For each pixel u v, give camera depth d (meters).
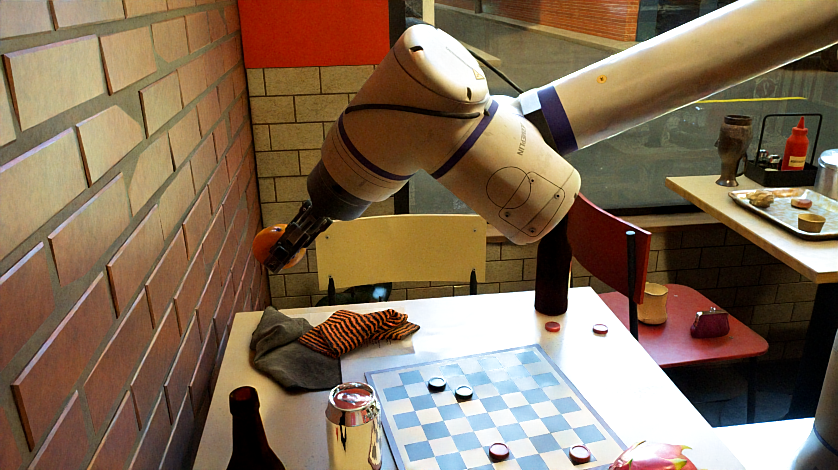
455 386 0.972
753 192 1.712
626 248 1.444
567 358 1.046
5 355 0.472
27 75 0.526
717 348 1.593
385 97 0.602
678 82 0.702
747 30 0.681
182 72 1.051
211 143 1.246
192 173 1.083
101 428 0.643
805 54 0.700
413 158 0.636
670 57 0.700
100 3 0.699
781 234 1.532
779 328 2.279
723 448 0.842
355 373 1.016
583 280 2.112
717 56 0.690
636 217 2.124
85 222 0.628
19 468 0.484
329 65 1.768
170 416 0.875
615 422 0.894
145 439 0.767
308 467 0.820
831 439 0.940
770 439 1.132
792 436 1.139
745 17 0.685
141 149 0.822
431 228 1.515
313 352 1.057
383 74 0.604
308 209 0.714
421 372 1.008
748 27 0.681
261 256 0.780
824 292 1.760
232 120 1.503
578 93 0.723
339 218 0.712
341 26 1.735
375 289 1.796
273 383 0.994
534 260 2.063
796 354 2.330
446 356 1.057
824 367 1.821
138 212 0.796
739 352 1.575
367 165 0.642
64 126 0.598
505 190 0.619
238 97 1.630
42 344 0.531
